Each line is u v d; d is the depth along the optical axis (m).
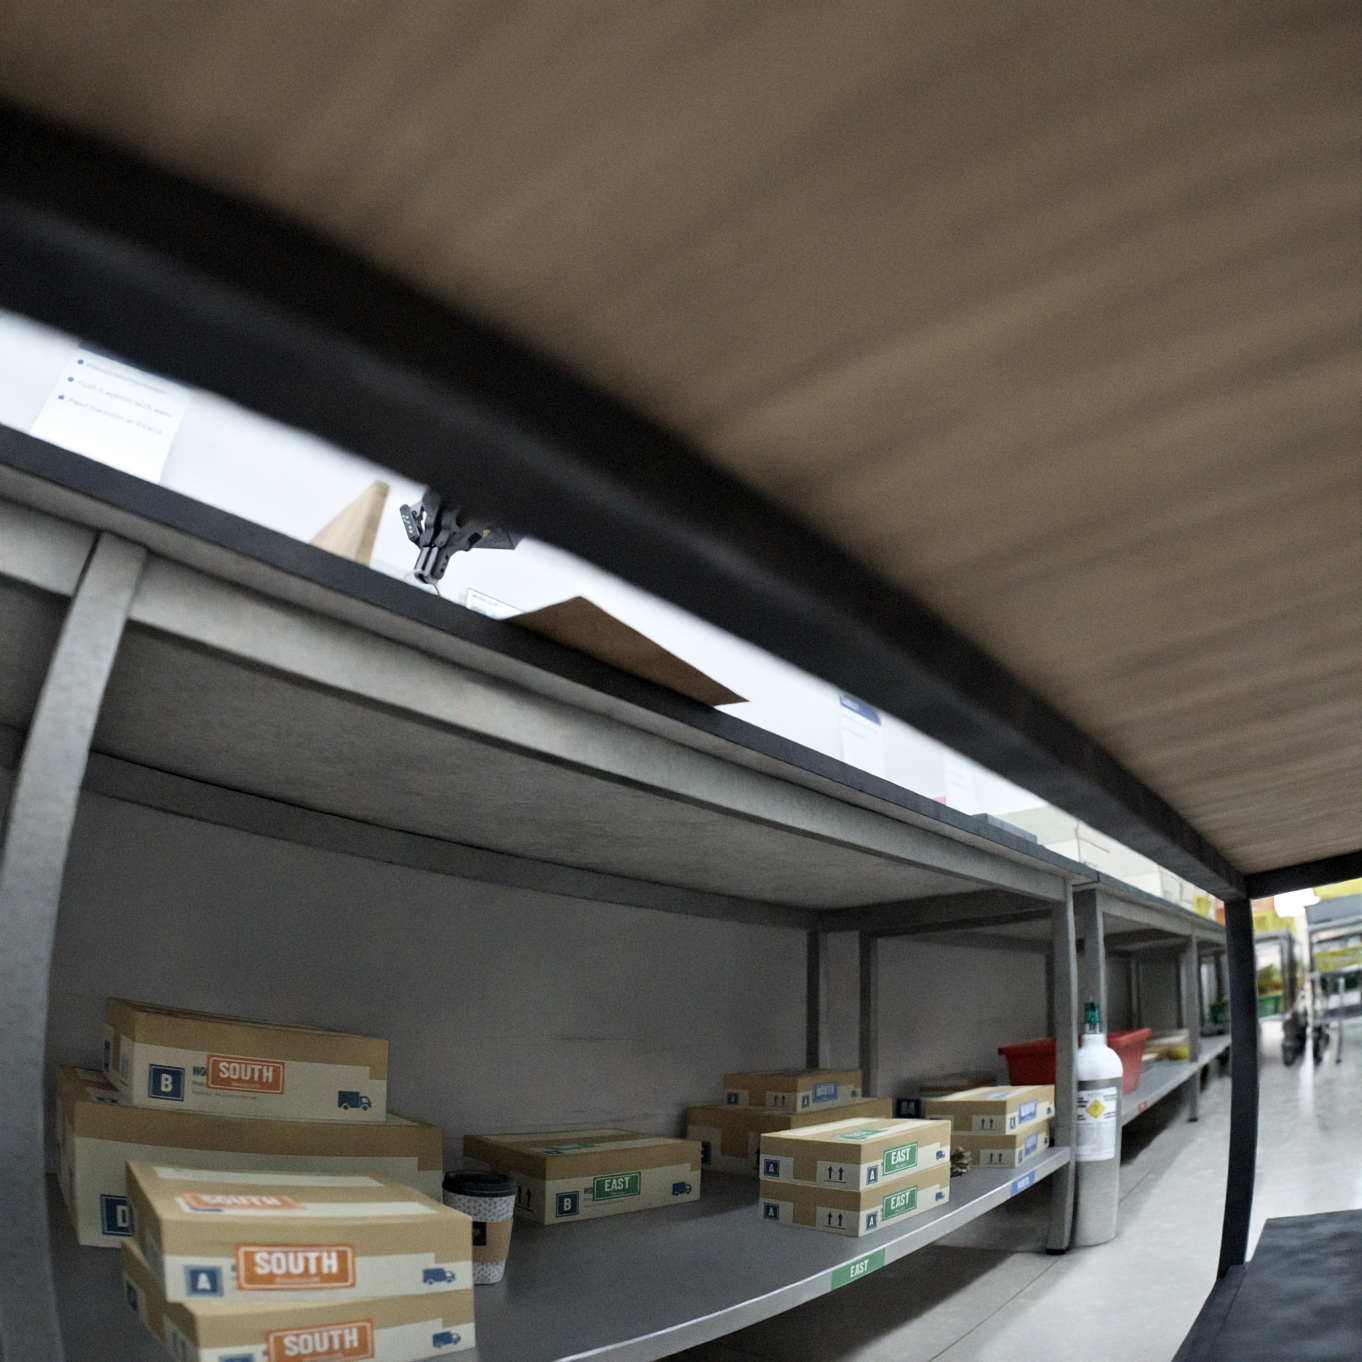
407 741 0.684
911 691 0.217
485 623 0.509
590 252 0.116
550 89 0.085
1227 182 0.084
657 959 1.443
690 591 0.170
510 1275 0.587
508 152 0.095
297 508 1.140
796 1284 0.585
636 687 0.595
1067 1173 1.096
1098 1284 0.861
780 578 0.169
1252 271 0.100
